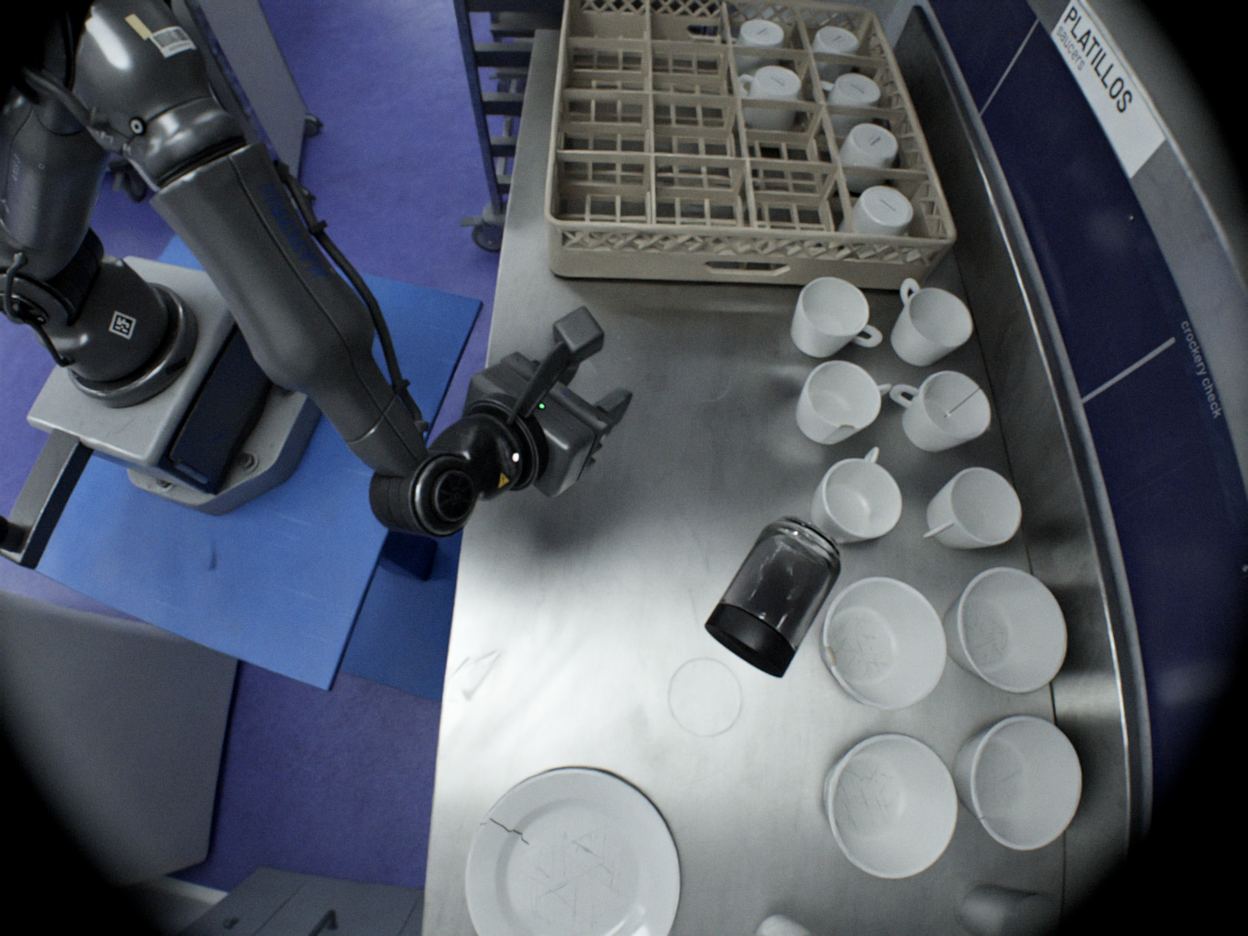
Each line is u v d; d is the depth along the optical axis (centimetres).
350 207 196.7
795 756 54.5
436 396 72.6
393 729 133.4
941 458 67.4
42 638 78.1
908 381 71.4
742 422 68.6
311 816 124.7
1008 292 68.2
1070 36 24.3
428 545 142.9
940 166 83.5
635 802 51.1
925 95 87.1
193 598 61.8
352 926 101.9
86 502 65.7
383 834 124.0
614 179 82.2
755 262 78.2
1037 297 66.8
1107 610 50.7
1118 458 53.8
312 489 67.4
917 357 70.4
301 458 68.8
